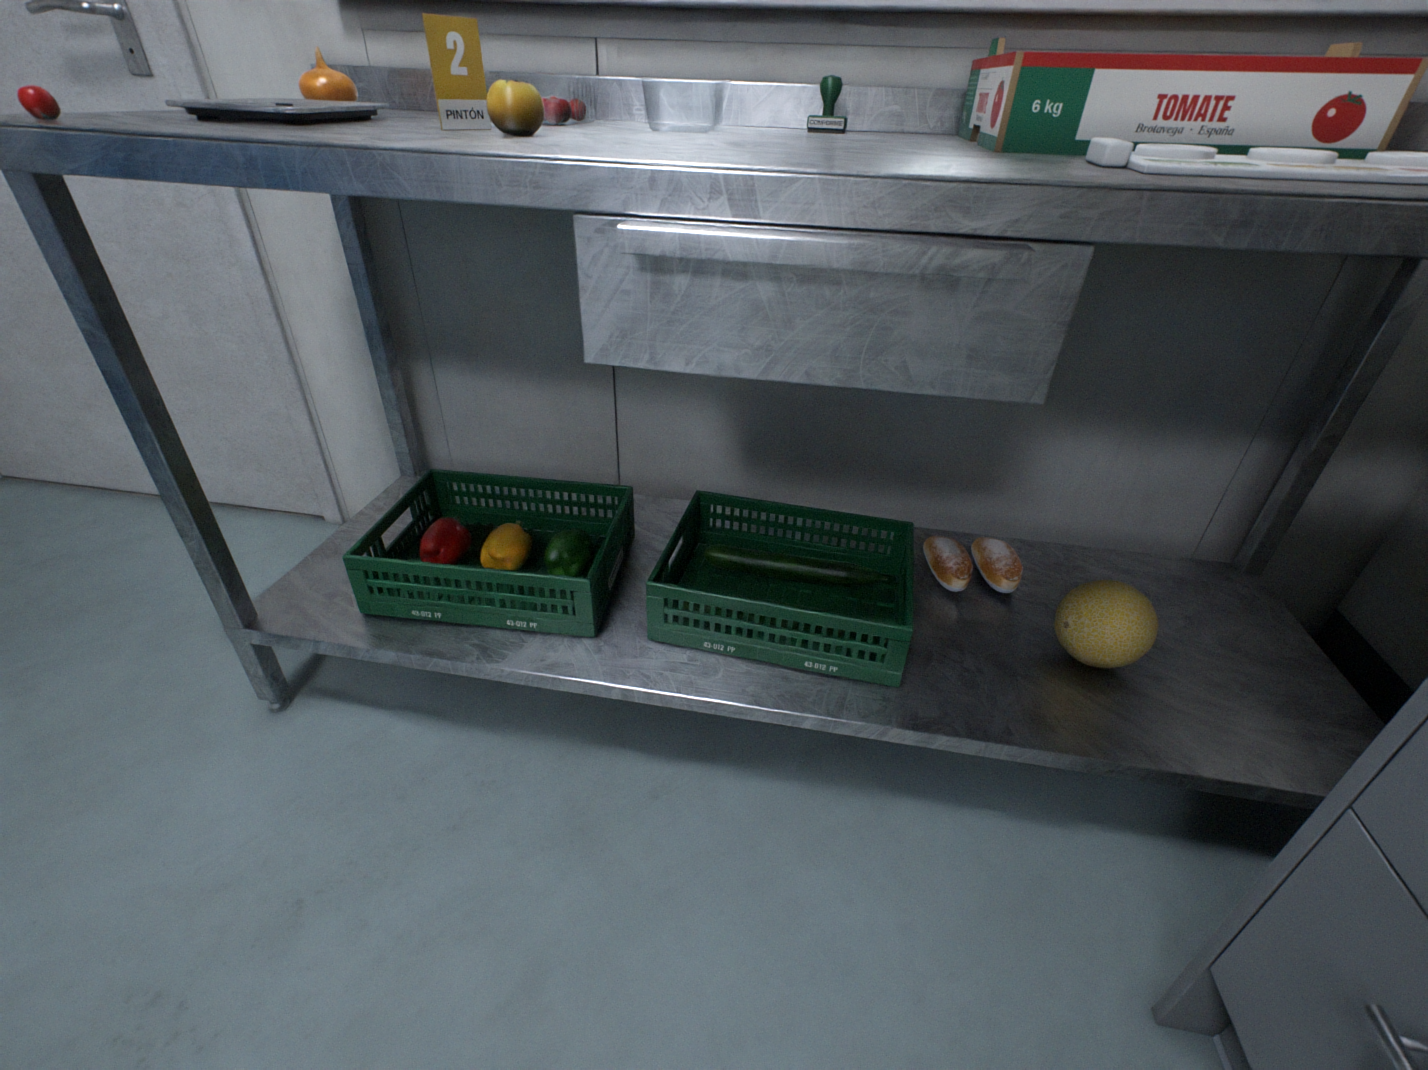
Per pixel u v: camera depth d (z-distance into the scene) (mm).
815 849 1032
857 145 834
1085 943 932
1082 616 1042
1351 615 1364
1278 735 989
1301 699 1050
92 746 1151
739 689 1029
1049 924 951
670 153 671
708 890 975
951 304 635
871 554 1262
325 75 1032
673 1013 847
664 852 1021
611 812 1073
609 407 1438
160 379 1601
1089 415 1277
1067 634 1063
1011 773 1158
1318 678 1089
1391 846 566
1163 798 1128
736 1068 802
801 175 595
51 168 709
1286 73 726
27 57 1264
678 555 1208
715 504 1286
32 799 1067
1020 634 1154
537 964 888
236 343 1513
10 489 1818
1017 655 1110
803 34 1043
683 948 909
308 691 1263
